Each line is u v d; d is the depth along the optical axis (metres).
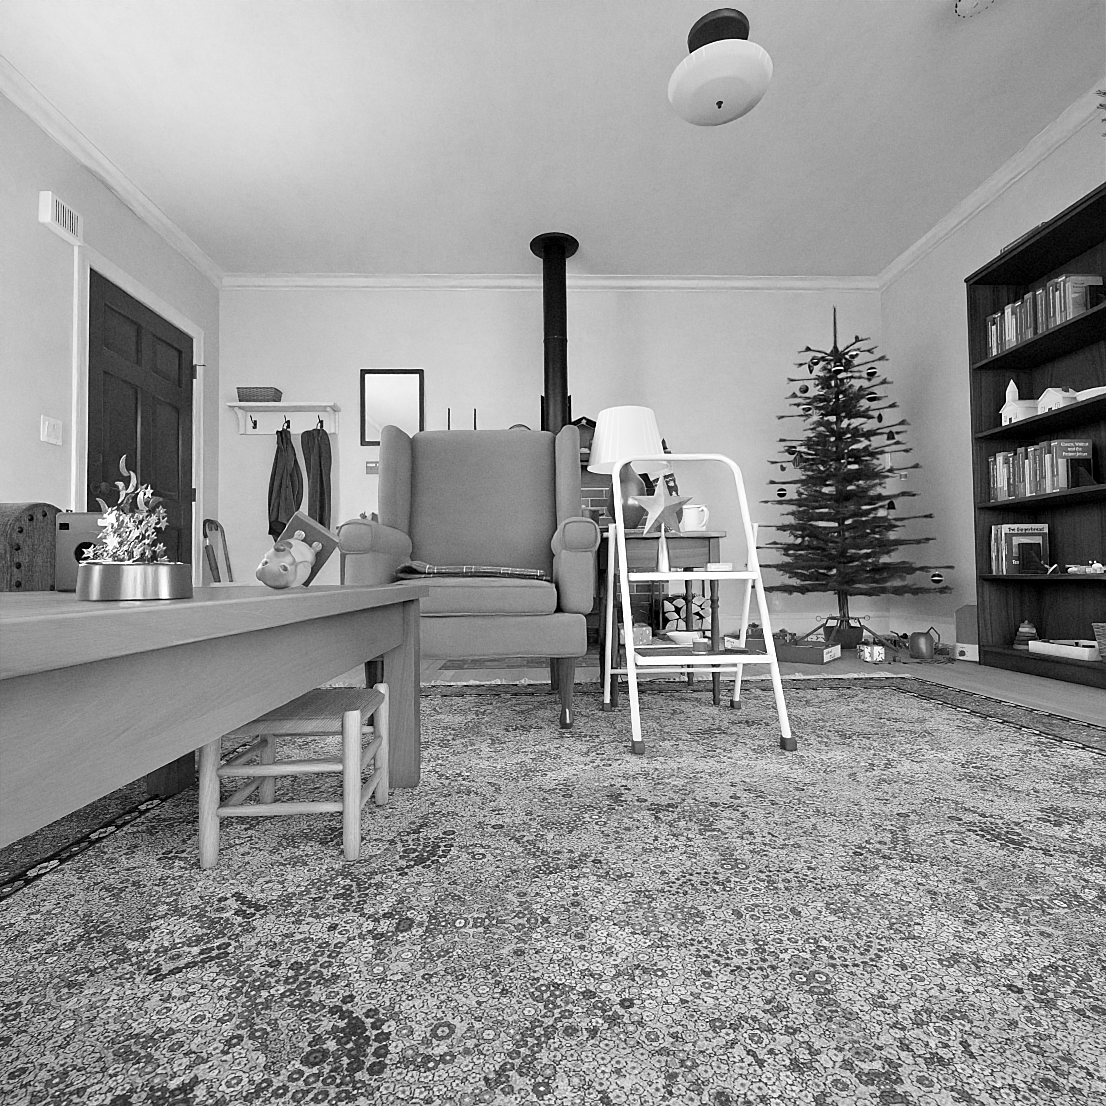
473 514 2.425
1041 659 2.681
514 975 0.713
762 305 4.447
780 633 4.133
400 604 1.335
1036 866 0.961
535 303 4.388
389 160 3.121
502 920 0.827
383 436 2.324
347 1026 0.636
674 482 4.123
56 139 2.834
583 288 4.388
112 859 1.024
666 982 0.698
